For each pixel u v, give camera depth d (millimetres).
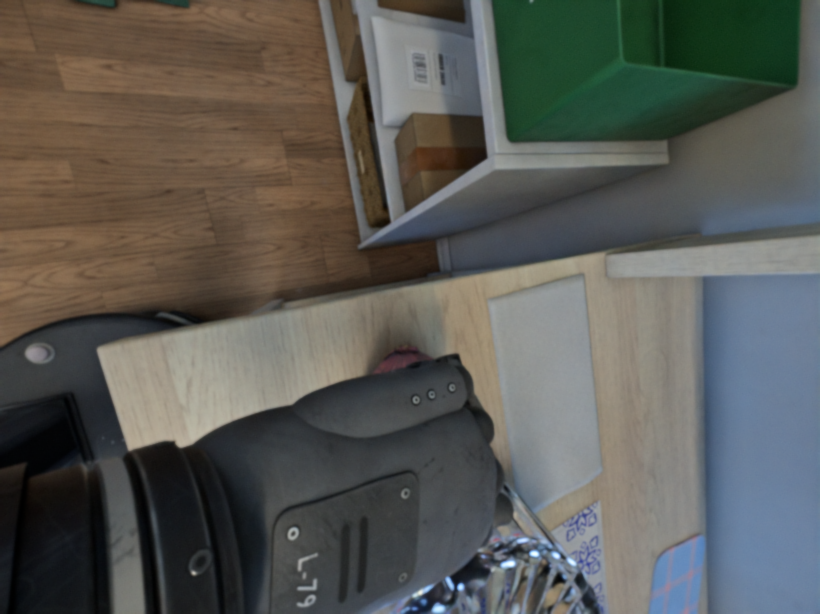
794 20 319
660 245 368
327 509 69
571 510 367
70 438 635
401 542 79
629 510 415
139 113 857
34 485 50
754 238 259
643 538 434
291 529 65
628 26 396
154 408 195
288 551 64
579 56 242
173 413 200
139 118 858
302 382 231
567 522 364
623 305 377
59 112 794
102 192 838
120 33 829
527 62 289
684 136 457
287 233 1032
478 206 569
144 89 858
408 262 1217
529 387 324
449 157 617
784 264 227
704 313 476
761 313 417
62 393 645
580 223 646
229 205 959
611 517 400
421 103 667
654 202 510
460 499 91
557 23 253
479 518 97
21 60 761
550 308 325
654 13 414
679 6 399
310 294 1077
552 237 723
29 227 788
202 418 206
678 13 401
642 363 402
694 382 458
